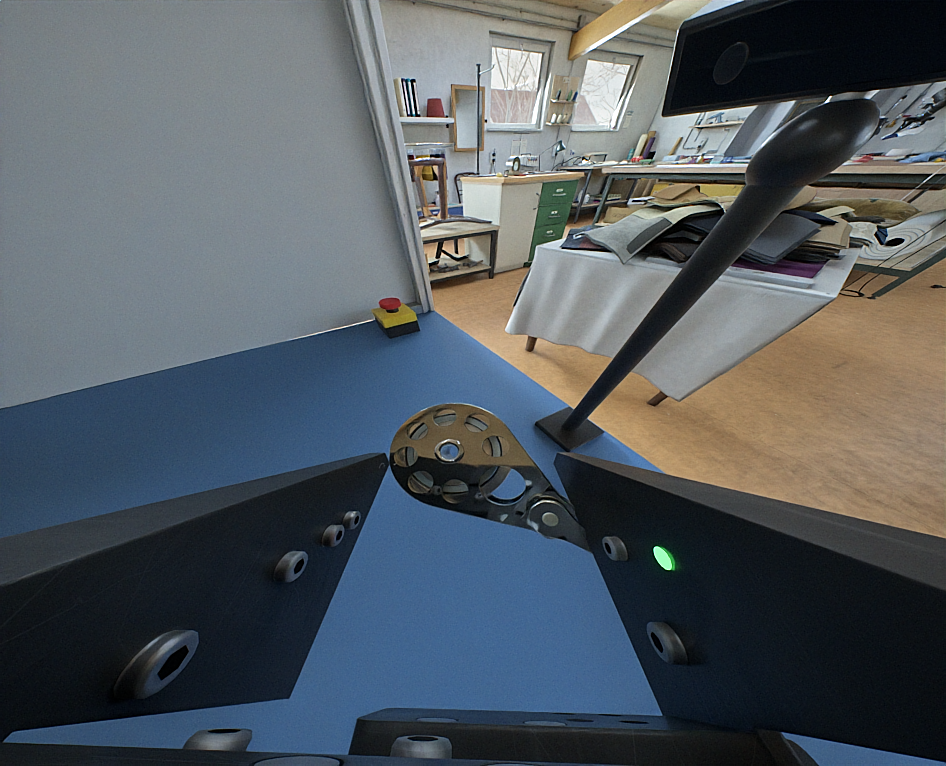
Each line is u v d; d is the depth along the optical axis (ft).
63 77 0.713
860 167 5.425
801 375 4.306
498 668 0.551
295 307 1.493
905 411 3.660
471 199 7.462
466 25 8.424
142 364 1.359
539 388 1.216
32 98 0.716
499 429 0.335
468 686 0.533
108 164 0.851
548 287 3.541
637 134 14.385
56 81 0.713
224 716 0.514
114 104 0.776
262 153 0.984
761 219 0.325
